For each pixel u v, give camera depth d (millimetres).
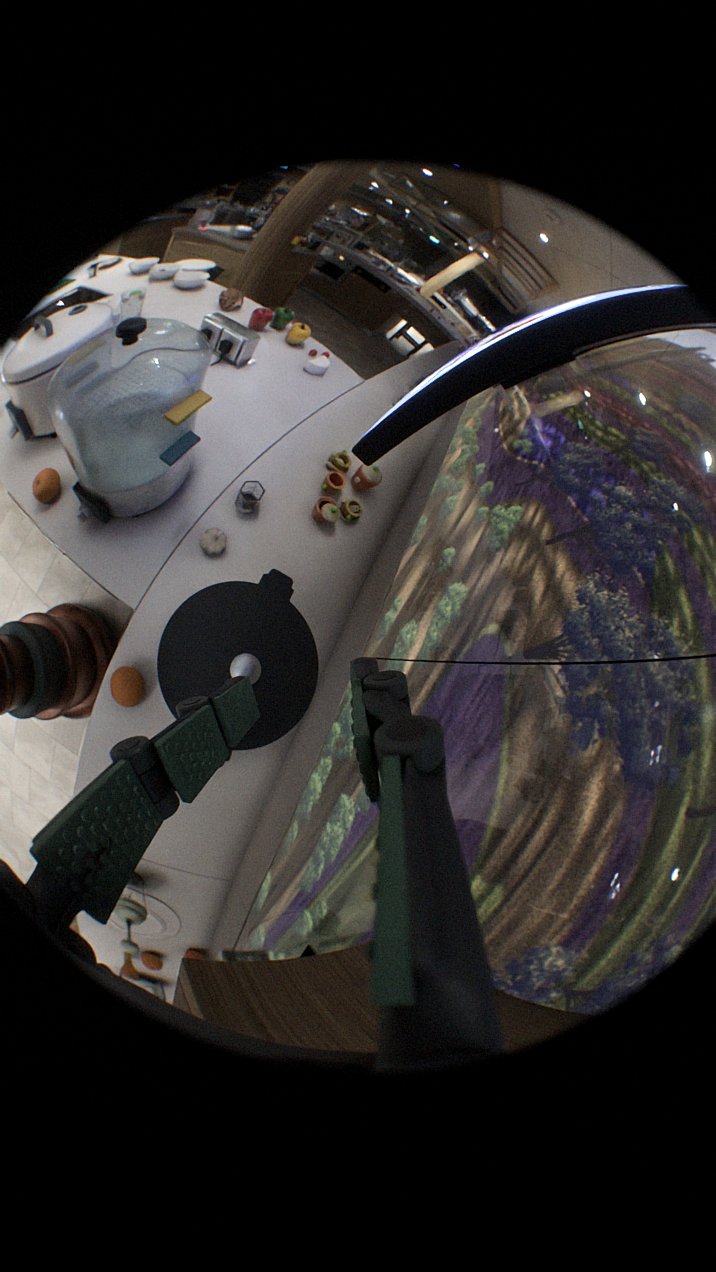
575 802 143
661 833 62
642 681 148
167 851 288
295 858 313
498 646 303
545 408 495
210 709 87
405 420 199
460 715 291
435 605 436
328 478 591
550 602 274
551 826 144
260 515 520
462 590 406
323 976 62
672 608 143
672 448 160
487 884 143
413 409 186
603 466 278
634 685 154
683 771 76
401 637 457
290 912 233
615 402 285
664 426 171
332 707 484
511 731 233
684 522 143
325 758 419
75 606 625
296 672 411
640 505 206
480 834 186
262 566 519
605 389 321
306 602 579
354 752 380
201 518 437
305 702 417
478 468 587
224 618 345
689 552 134
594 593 230
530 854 139
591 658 203
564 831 133
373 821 278
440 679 345
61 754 529
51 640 391
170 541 396
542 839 142
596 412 328
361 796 318
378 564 685
